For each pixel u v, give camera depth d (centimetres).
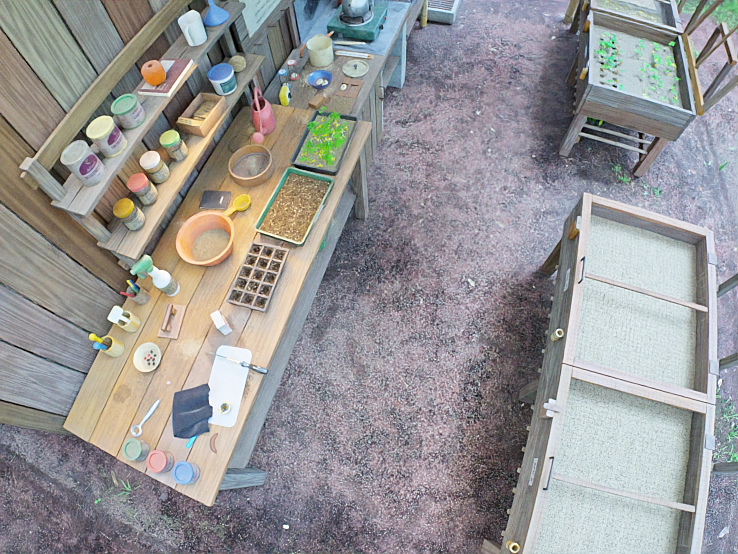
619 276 192.7
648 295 175.8
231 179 205.1
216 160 211.5
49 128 121.7
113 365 166.9
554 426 154.1
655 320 182.0
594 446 160.6
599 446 160.4
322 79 246.7
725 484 194.5
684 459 153.2
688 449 154.8
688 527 136.4
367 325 253.2
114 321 165.7
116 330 173.8
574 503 151.6
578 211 201.2
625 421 163.7
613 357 176.2
